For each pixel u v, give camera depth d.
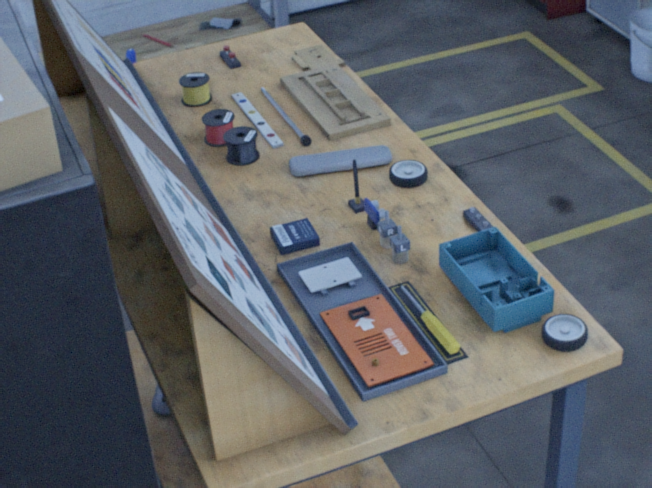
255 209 1.915
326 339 1.612
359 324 1.635
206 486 1.428
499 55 4.213
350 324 1.637
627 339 2.886
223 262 1.546
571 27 4.377
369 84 4.088
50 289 1.116
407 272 1.748
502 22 4.444
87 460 1.243
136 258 1.825
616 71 4.063
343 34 4.438
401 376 1.555
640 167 3.537
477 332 1.623
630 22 3.937
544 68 4.110
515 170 3.568
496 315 1.589
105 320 1.159
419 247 1.798
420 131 3.797
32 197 1.062
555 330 1.596
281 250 1.798
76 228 1.093
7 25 1.394
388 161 1.990
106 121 1.581
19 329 1.125
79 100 2.279
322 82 2.215
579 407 1.648
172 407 1.540
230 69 2.339
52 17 1.896
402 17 4.532
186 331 1.669
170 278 1.776
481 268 1.718
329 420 1.445
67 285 1.121
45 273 1.105
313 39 2.426
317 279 1.727
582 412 1.657
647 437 2.600
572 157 3.609
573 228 3.297
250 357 1.385
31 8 4.152
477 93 3.986
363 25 4.493
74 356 1.167
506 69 4.119
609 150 3.629
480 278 1.699
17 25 1.392
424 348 1.599
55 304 1.127
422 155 2.018
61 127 1.168
